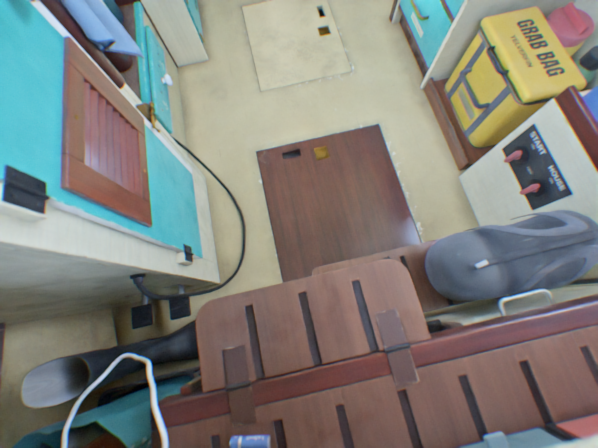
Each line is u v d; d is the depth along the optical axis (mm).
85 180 380
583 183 607
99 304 820
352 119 1124
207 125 1149
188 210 768
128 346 743
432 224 988
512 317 405
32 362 796
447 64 1039
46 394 596
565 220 478
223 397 378
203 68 1233
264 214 1029
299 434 363
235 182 1071
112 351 671
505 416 357
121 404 584
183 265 701
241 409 371
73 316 894
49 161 340
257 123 1141
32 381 578
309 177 1062
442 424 358
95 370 588
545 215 521
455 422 358
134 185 506
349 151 1085
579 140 595
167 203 645
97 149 427
